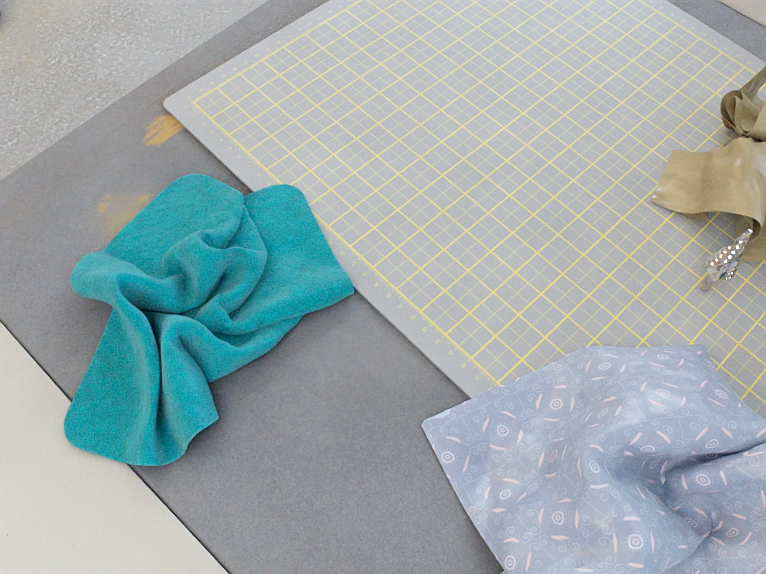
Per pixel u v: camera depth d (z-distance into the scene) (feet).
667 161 1.969
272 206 1.862
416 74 2.113
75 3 6.373
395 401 1.624
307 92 2.071
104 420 1.581
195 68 2.126
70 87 5.858
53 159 1.950
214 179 1.895
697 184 1.837
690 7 2.308
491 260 1.800
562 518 1.353
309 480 1.532
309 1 2.281
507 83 2.102
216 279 1.677
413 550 1.465
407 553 1.461
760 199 1.654
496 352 1.676
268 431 1.584
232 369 1.612
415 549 1.466
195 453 1.556
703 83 2.122
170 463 1.544
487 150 1.975
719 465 1.411
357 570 1.443
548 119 2.036
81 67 5.972
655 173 1.947
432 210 1.872
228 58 2.149
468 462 1.549
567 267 1.794
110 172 1.930
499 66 2.137
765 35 2.251
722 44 2.209
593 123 2.032
